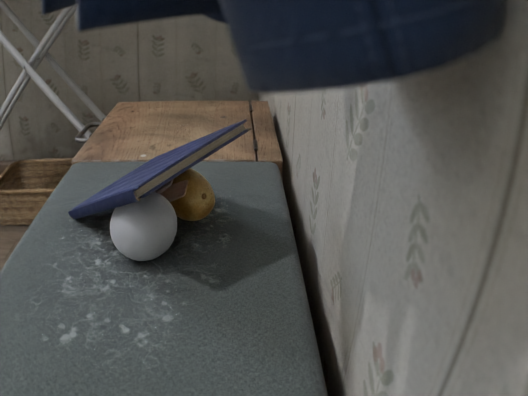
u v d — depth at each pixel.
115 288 0.402
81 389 0.294
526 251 0.128
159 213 0.420
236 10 0.139
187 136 0.768
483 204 0.157
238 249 0.467
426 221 0.211
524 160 0.129
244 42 0.144
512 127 0.136
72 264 0.430
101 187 0.582
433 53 0.116
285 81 0.139
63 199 0.549
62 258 0.437
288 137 0.749
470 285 0.165
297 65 0.132
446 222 0.189
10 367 0.302
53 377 0.301
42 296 0.382
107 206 0.407
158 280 0.416
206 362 0.330
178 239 0.480
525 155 0.129
